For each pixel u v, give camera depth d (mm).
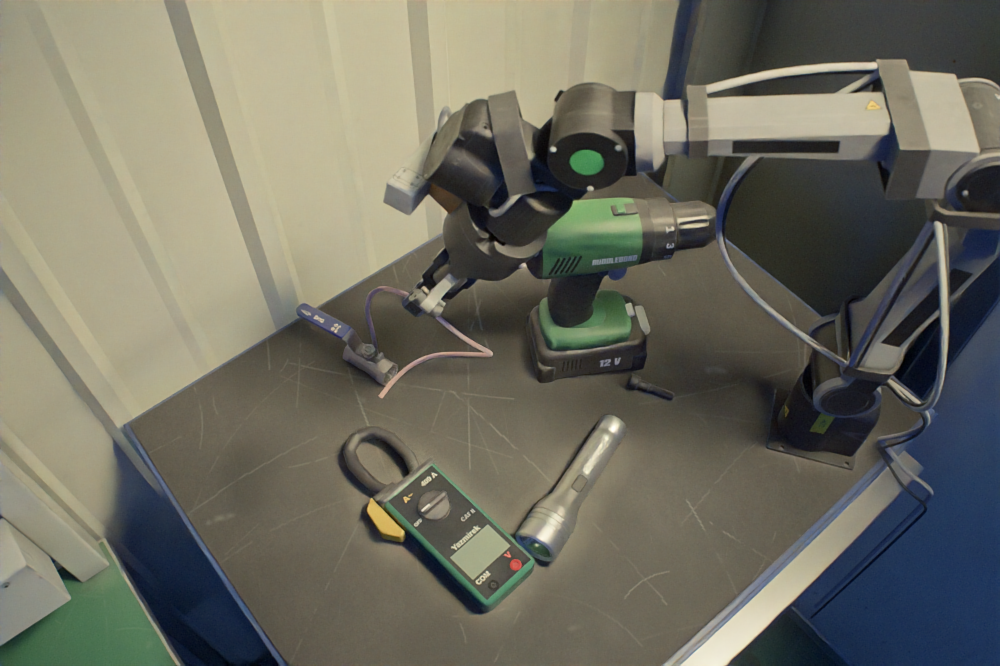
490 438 889
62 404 855
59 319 760
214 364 977
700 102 574
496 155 608
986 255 613
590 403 914
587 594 796
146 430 889
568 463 874
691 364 943
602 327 888
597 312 888
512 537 828
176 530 1158
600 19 992
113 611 953
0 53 576
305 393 917
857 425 825
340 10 760
